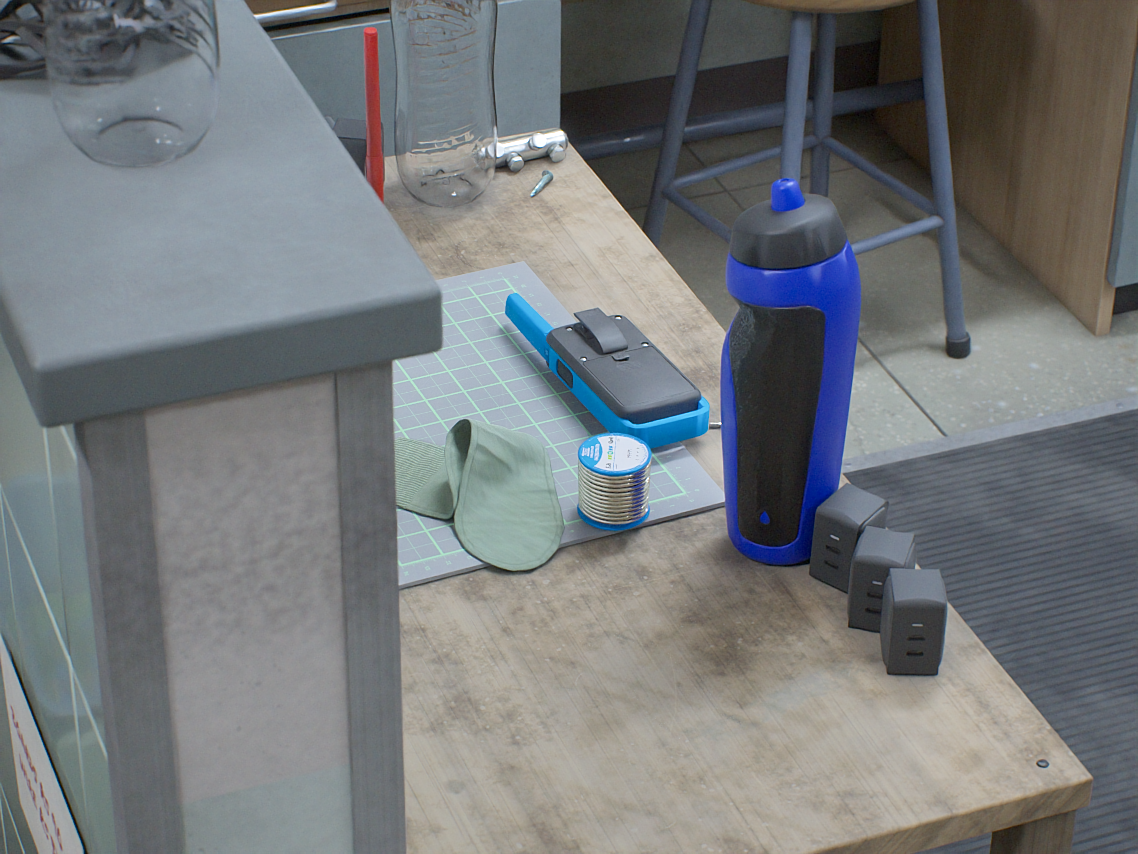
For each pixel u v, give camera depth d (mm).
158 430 1101
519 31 2754
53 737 1389
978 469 3039
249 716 1192
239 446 1119
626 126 3602
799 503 1586
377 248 1125
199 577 1145
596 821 1438
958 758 1481
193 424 1105
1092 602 2845
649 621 1575
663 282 1879
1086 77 3171
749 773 1470
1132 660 2768
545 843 1424
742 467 1583
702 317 1843
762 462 1572
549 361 1769
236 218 1144
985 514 2968
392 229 1138
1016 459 3055
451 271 1889
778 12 3596
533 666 1541
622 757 1479
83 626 1214
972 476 3027
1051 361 3222
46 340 1066
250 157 1187
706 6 3055
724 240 3442
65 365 1057
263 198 1158
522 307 1800
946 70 3485
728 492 1607
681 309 1851
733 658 1549
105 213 1147
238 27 1289
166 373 1074
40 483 1253
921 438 3090
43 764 1428
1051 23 3221
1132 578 2880
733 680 1533
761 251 1508
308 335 1089
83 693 1255
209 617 1157
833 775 1469
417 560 1615
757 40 3607
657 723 1502
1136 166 3131
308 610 1174
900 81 3526
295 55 2679
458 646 1555
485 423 1664
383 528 1164
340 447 1135
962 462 3048
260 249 1124
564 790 1457
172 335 1070
